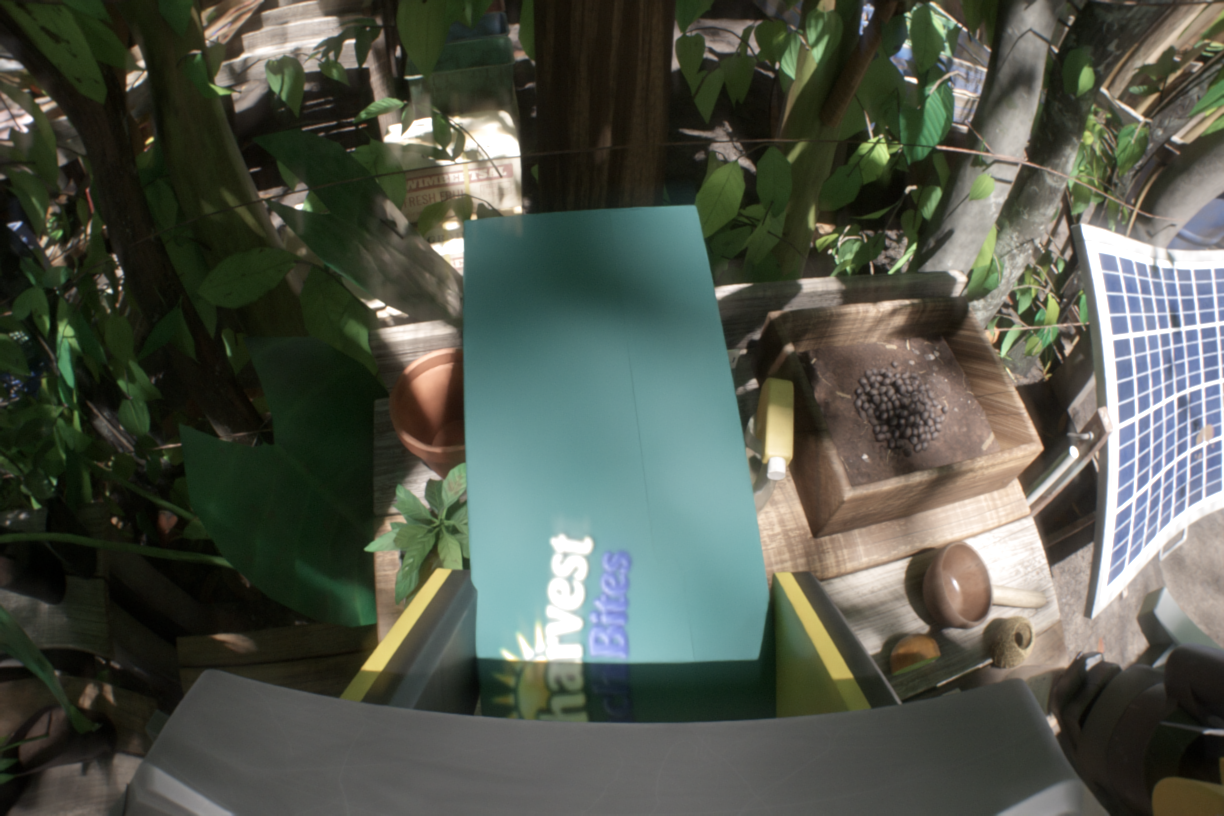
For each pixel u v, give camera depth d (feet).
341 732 0.168
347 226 2.631
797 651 0.318
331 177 2.740
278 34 5.522
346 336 2.773
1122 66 5.671
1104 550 2.277
